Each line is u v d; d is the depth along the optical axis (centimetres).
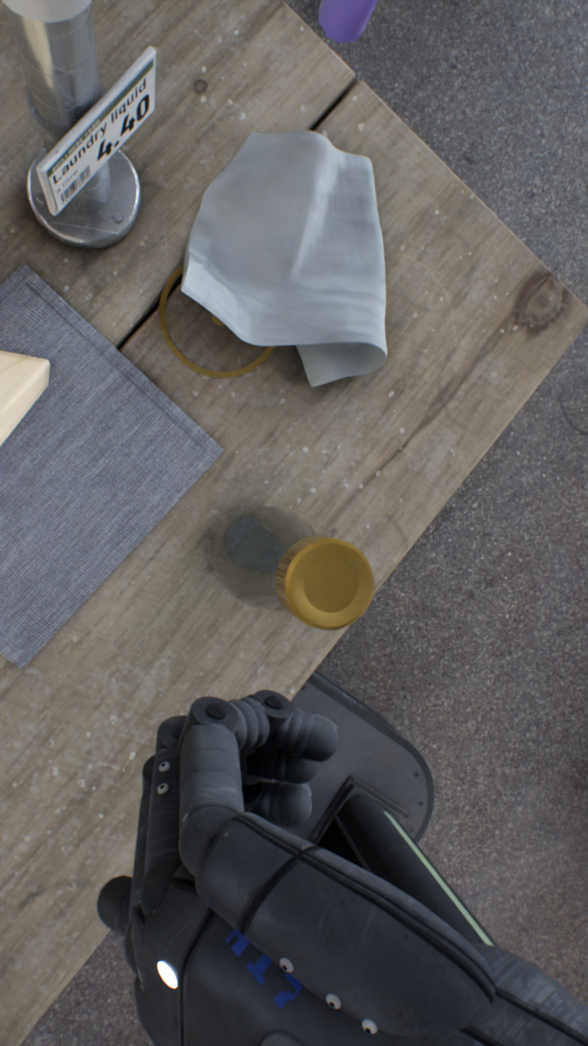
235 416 45.8
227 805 13.4
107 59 43.9
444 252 48.6
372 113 47.4
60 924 44.2
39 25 25.8
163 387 44.9
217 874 12.2
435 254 48.4
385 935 11.3
